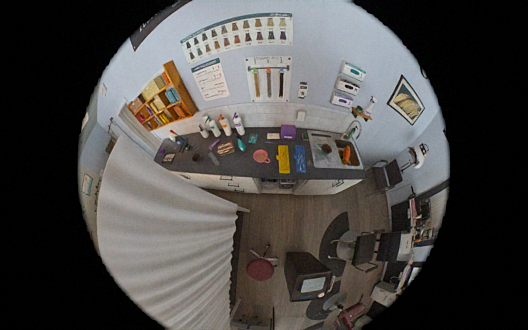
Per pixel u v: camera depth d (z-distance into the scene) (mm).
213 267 430
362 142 1136
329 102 771
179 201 291
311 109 891
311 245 1307
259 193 1659
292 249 1317
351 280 743
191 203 360
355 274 791
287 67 550
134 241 74
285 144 1060
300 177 894
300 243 1349
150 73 334
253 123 1151
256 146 1073
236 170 968
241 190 1571
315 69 526
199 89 717
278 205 1664
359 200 1505
